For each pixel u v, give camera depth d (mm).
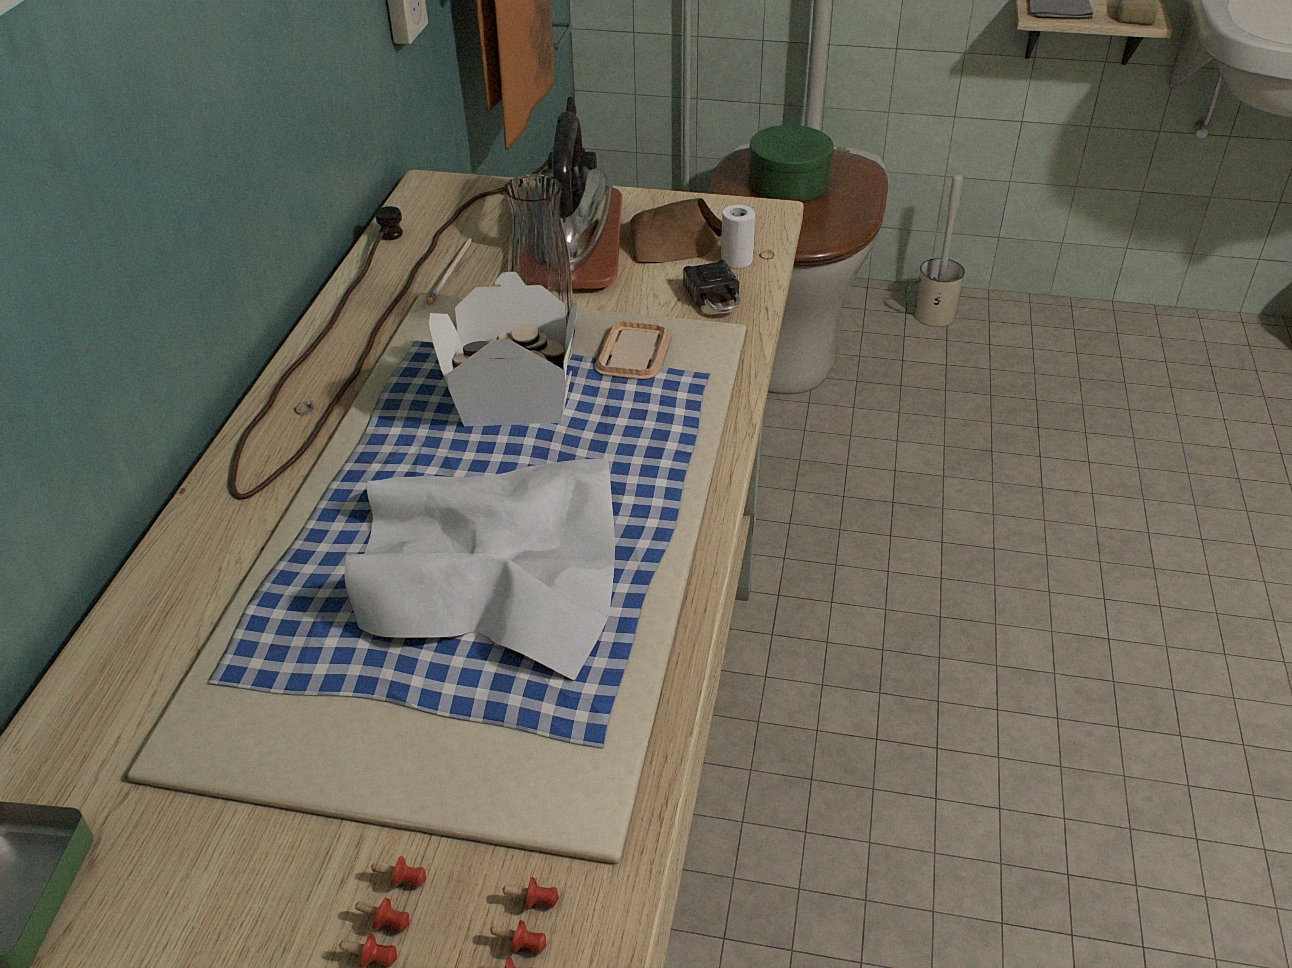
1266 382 2792
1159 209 2872
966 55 2726
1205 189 2819
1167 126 2742
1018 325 2976
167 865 1011
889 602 2301
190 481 1371
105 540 1268
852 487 2544
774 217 1793
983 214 2966
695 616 1209
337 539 1279
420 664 1151
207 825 1039
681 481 1341
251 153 1470
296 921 972
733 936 1806
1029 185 2895
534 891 967
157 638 1197
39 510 1157
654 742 1096
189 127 1332
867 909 1835
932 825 1941
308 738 1091
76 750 1099
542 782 1053
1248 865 1881
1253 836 1918
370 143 1811
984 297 3070
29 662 1169
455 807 1036
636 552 1259
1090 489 2529
